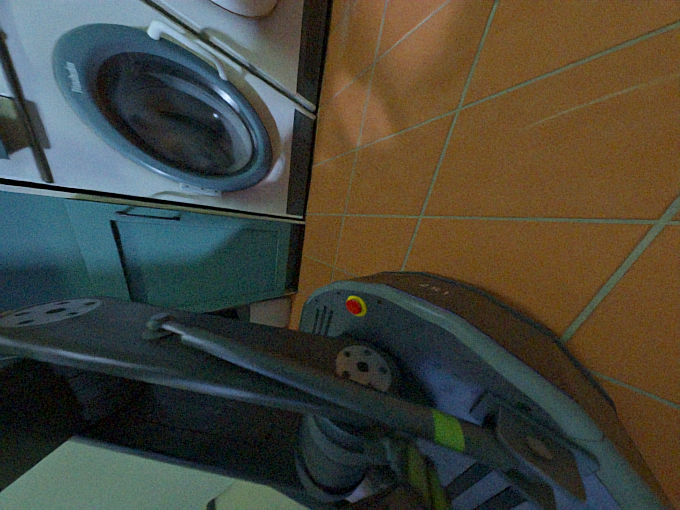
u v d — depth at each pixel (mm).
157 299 570
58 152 373
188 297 628
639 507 100
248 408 296
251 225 672
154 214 487
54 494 444
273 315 1002
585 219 241
